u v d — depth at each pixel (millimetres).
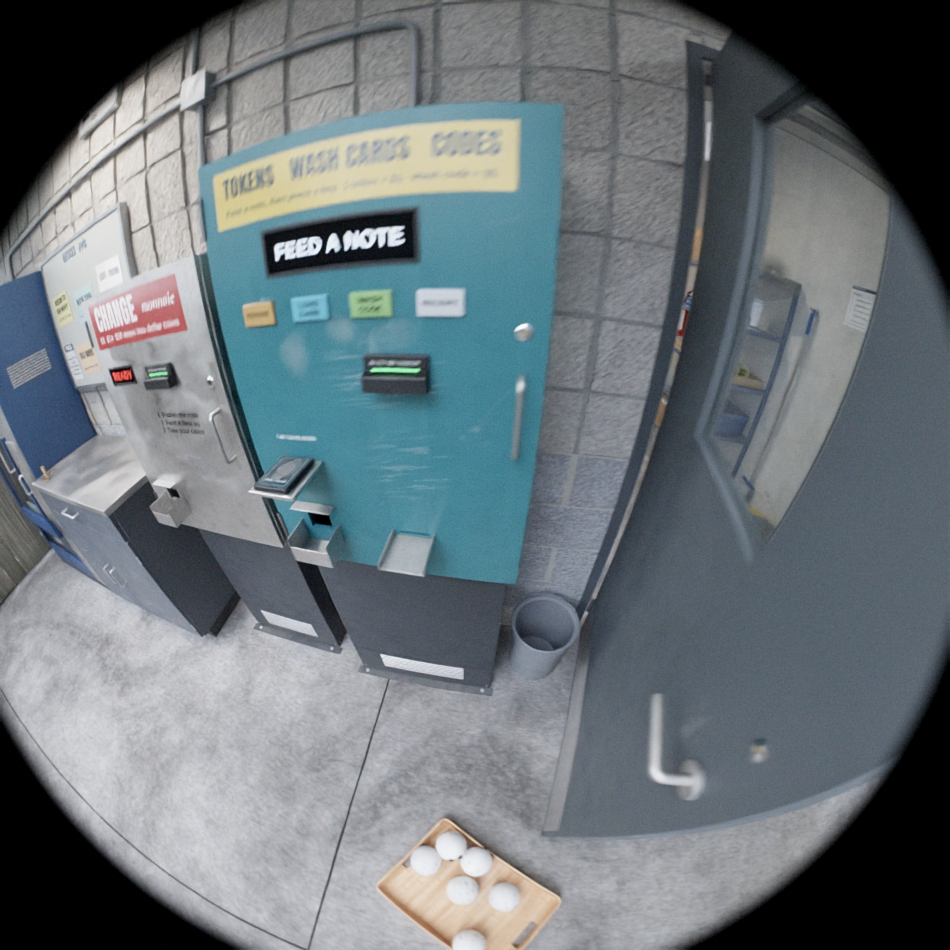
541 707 1226
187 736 981
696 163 499
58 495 884
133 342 619
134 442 822
